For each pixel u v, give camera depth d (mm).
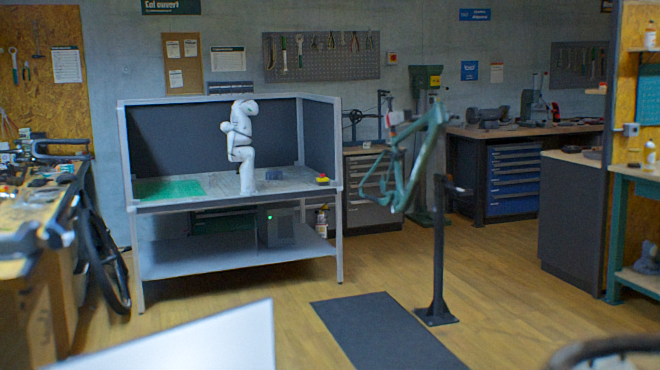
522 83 6257
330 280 4389
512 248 5001
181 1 5119
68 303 3354
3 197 3437
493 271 4481
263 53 5395
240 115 3891
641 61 3663
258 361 2535
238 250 4409
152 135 4611
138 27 5059
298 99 4896
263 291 4214
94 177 5177
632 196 3844
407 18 5751
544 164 4333
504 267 4559
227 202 3883
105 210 5255
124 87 5114
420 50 5852
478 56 6049
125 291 4047
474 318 3689
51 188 3797
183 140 4694
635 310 3740
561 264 4244
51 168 4417
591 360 1592
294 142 4993
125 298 3972
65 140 4807
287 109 4922
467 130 5681
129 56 5080
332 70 5611
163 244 4605
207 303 4031
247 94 4778
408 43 5802
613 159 3744
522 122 5849
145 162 4631
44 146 4906
